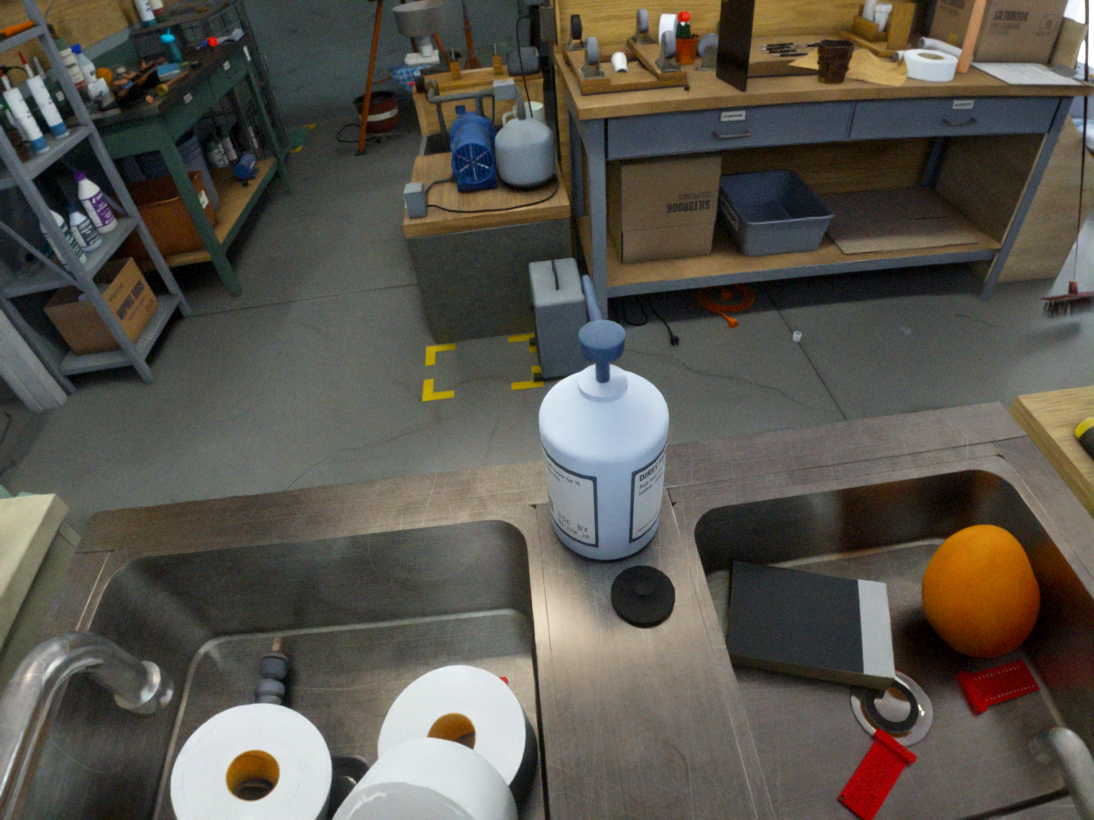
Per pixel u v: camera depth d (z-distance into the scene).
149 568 0.633
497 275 2.097
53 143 1.877
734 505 0.610
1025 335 2.053
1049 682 0.541
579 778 0.441
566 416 0.484
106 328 2.186
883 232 2.190
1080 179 1.978
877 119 1.690
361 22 3.958
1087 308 2.045
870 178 2.461
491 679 0.598
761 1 1.954
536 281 1.933
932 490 0.627
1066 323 2.083
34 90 1.785
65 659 0.266
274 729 0.570
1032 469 0.600
